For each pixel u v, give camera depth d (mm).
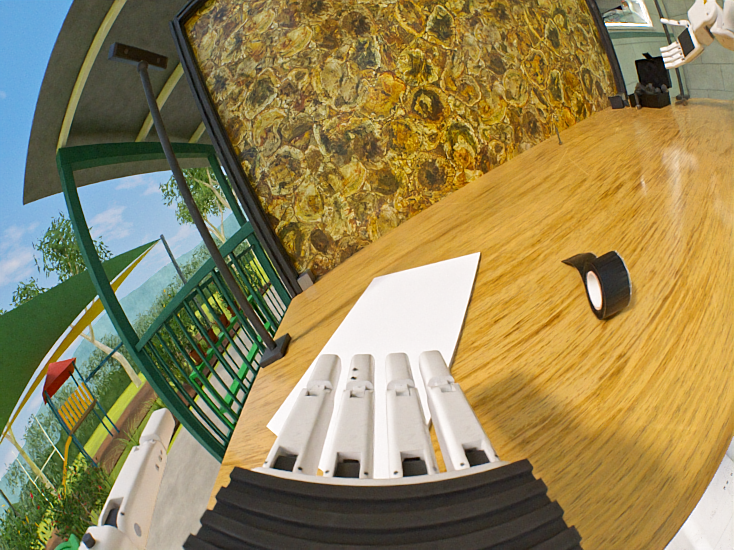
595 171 293
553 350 151
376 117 585
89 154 749
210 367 1003
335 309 455
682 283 81
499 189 483
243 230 789
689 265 79
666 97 238
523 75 541
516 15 466
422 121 593
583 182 295
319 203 649
